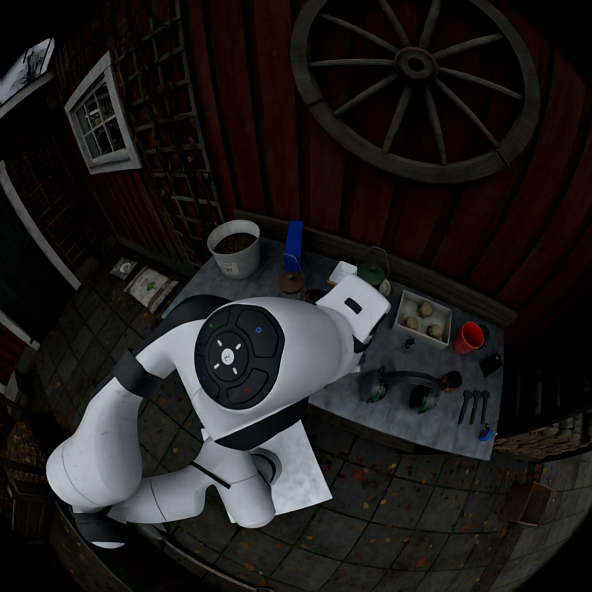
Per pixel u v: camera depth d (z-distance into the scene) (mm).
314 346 152
